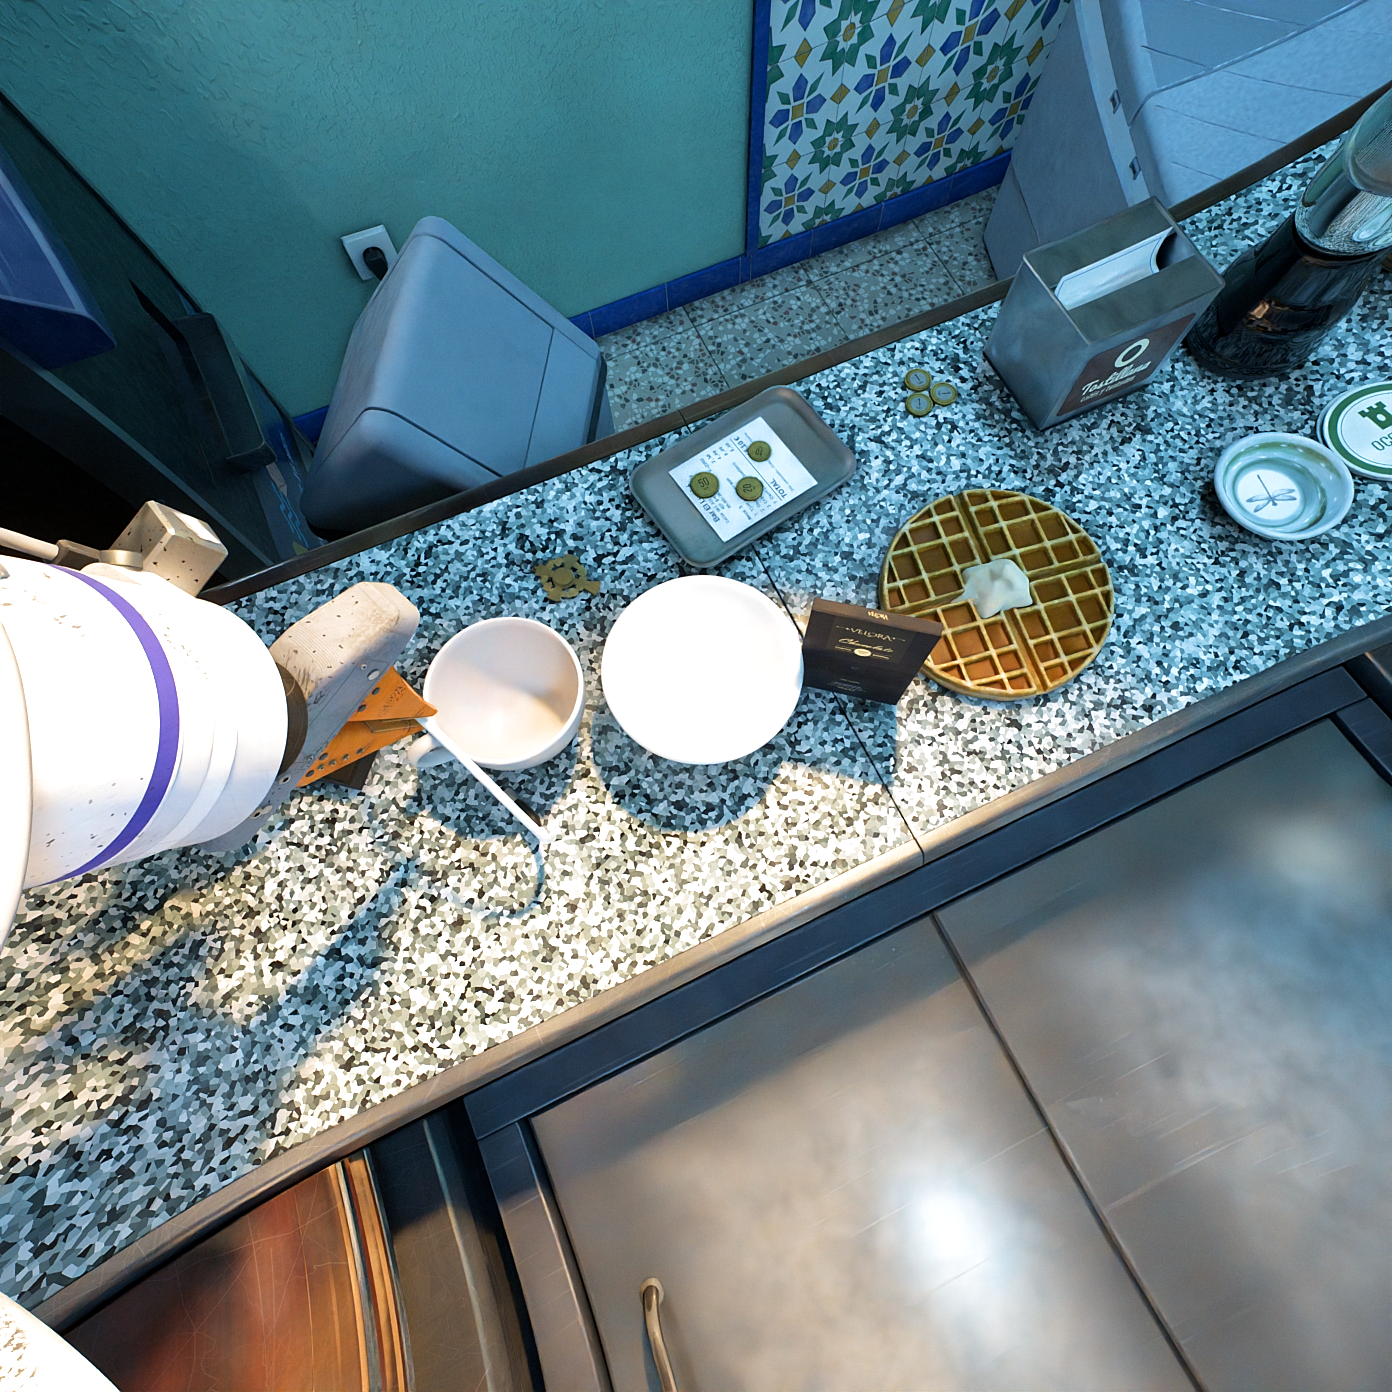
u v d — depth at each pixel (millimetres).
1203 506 667
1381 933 775
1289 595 641
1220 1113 726
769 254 2041
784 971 755
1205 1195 707
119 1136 524
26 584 230
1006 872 824
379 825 583
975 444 686
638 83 1551
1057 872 791
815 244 2080
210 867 574
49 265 823
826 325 2045
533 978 550
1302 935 773
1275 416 694
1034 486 673
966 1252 706
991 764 598
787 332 2038
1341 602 639
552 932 559
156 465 956
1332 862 795
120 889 569
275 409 1689
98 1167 519
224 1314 501
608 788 591
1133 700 614
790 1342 686
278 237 1514
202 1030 540
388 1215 646
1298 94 1478
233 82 1335
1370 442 678
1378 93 785
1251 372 690
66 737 219
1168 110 1489
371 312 1124
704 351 2019
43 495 938
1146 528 661
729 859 575
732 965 757
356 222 1543
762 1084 746
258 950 556
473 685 589
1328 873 792
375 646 352
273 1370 493
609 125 1590
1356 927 777
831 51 1676
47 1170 521
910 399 698
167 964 553
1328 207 601
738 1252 705
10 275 803
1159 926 775
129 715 235
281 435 1636
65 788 222
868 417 695
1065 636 615
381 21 1337
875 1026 762
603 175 1671
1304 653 625
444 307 1020
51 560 325
